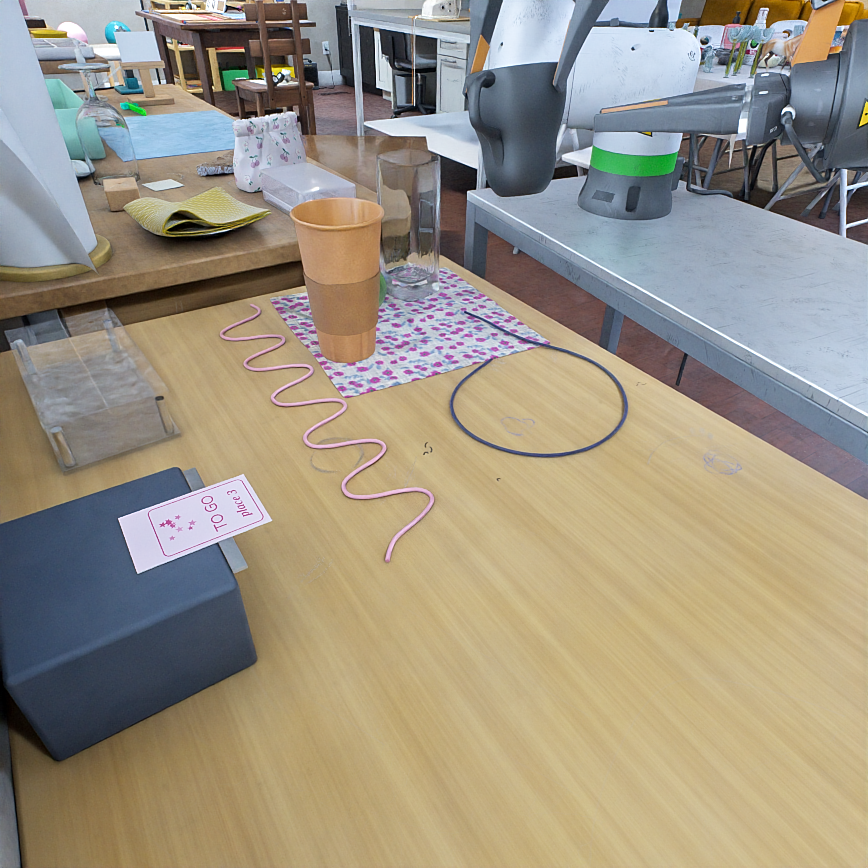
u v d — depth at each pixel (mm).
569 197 1115
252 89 3961
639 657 392
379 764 337
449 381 648
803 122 487
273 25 4171
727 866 303
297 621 409
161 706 355
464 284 844
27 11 5095
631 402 622
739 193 3872
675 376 2127
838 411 605
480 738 349
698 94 538
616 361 687
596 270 870
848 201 3489
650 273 842
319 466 535
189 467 531
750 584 440
